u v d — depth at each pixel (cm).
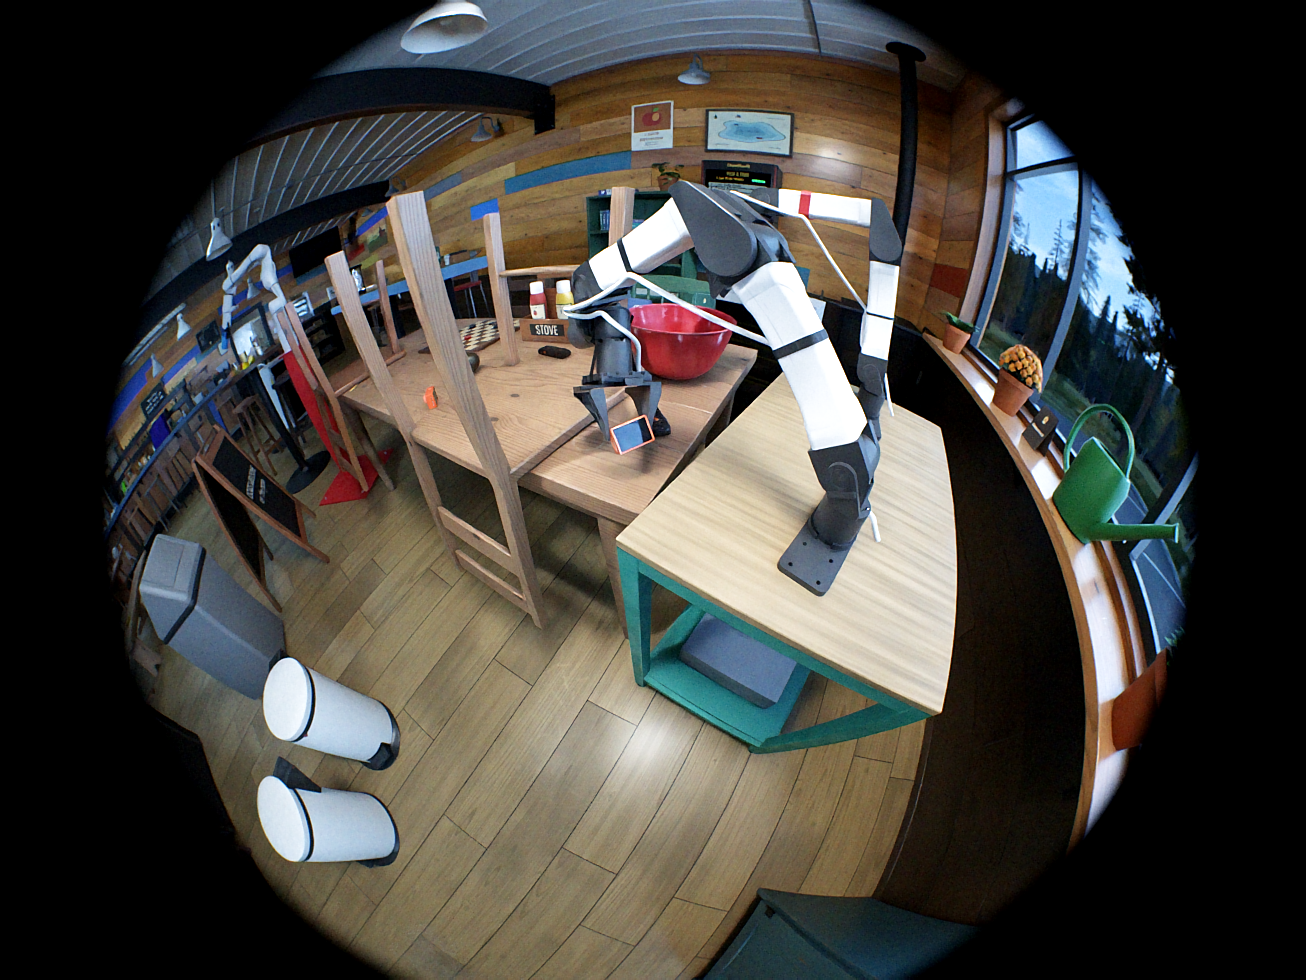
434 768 69.4
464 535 73.3
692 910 42.6
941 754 58.1
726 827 63.4
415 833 50.2
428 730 78.4
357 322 39.0
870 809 59.2
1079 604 22.8
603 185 229.5
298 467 176.5
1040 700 31.6
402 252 21.7
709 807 68.6
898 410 67.9
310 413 122.1
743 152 163.1
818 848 53.5
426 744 74.7
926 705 23.6
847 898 35.1
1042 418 51.8
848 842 52.5
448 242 338.0
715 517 42.9
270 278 62.9
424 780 65.4
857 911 25.1
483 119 178.3
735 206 25.9
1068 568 28.5
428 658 97.0
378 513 145.6
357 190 226.2
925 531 40.8
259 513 78.1
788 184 172.3
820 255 206.2
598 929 36.7
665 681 85.0
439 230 325.4
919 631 30.0
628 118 165.0
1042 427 51.7
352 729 56.1
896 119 78.5
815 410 30.9
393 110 63.9
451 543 82.8
